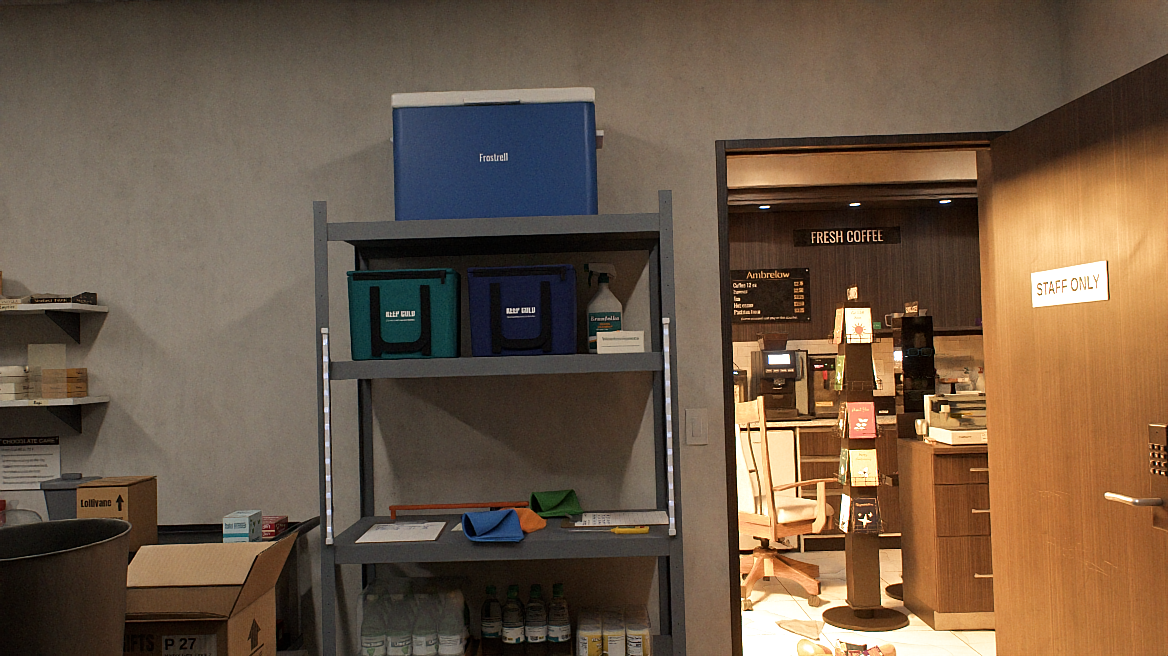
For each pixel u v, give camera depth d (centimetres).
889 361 703.5
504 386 304.9
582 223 257.7
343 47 308.7
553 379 304.8
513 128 266.4
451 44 308.1
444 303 262.8
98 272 307.9
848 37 306.3
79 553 107.0
